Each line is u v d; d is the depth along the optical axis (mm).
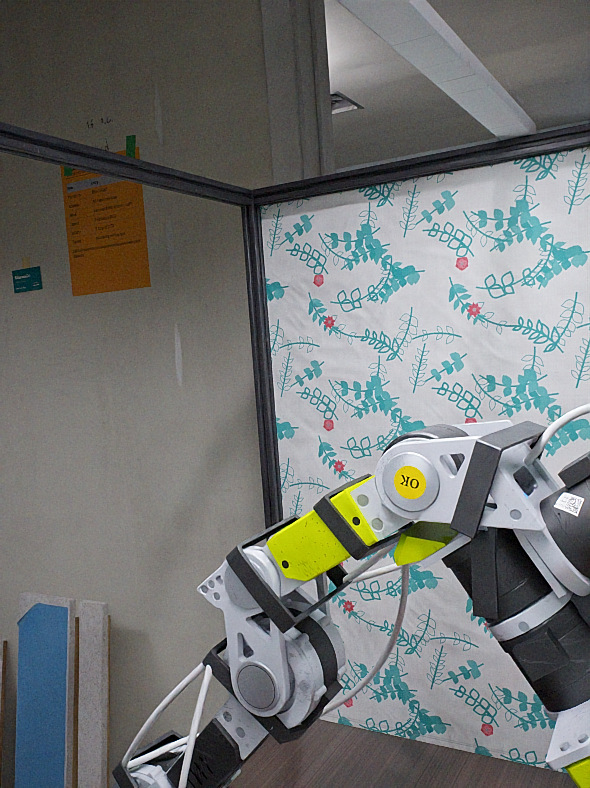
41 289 1614
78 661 1588
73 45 1501
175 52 1387
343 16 2084
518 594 432
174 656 1541
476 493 420
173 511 1502
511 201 828
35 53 1552
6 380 1696
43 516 1684
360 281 928
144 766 615
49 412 1641
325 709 642
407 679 953
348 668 995
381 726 979
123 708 1626
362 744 955
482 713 907
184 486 1482
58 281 1588
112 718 1645
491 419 864
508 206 830
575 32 2320
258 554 510
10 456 1716
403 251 896
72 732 1567
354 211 923
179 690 556
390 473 447
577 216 795
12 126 634
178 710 1551
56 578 1685
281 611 497
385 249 908
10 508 1734
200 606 1494
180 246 1427
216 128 1361
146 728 576
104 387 1556
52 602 1594
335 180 915
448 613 916
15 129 637
